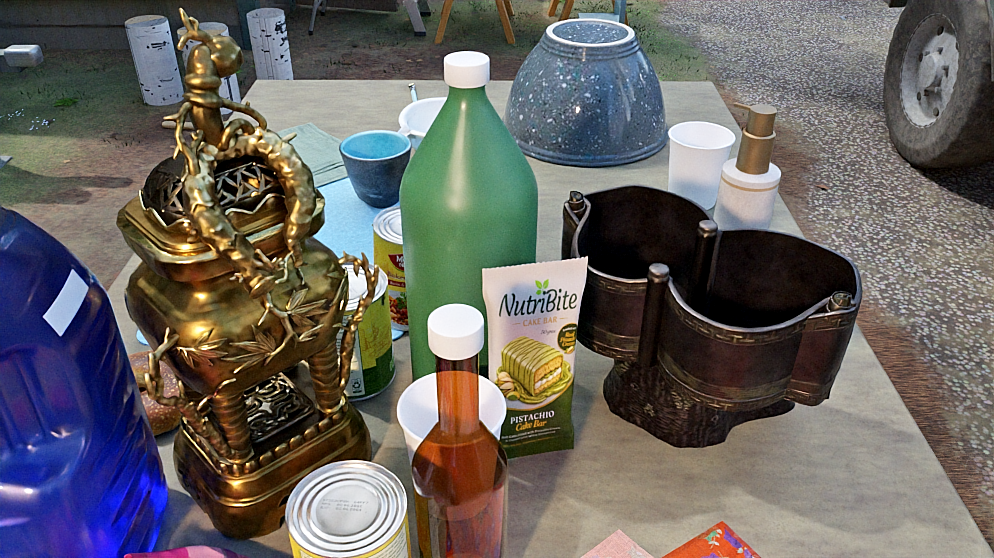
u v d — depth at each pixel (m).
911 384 2.288
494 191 0.578
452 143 0.574
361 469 0.527
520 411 0.628
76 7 4.575
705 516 0.619
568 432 0.656
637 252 0.770
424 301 0.633
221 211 0.475
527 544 0.598
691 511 0.623
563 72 1.094
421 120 1.142
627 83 1.096
